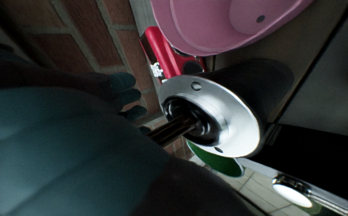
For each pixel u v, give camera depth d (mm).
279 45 121
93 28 239
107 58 277
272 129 155
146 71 359
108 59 280
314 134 131
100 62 272
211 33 121
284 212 1484
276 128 155
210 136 79
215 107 64
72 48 232
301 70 120
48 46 210
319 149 112
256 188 1632
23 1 176
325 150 110
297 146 120
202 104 63
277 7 106
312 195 83
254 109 56
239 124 59
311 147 115
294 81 128
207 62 193
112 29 260
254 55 141
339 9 87
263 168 111
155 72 170
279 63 123
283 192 91
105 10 239
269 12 111
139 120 401
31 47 199
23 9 179
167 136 67
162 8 99
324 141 119
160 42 142
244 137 61
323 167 96
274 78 93
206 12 119
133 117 88
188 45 108
